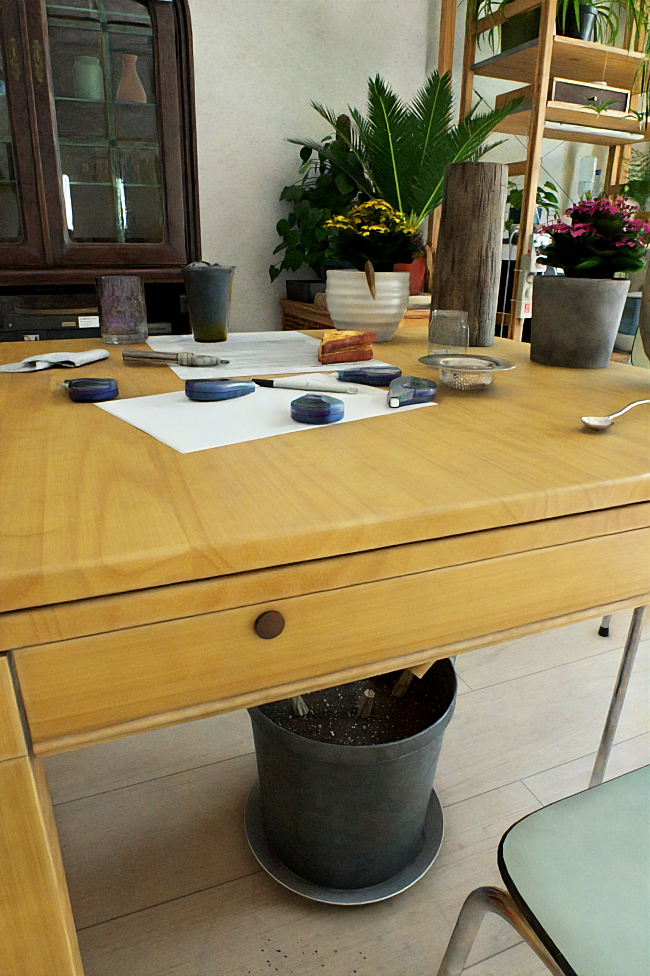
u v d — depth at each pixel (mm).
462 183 979
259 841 990
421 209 2115
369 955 837
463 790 1108
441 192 2073
